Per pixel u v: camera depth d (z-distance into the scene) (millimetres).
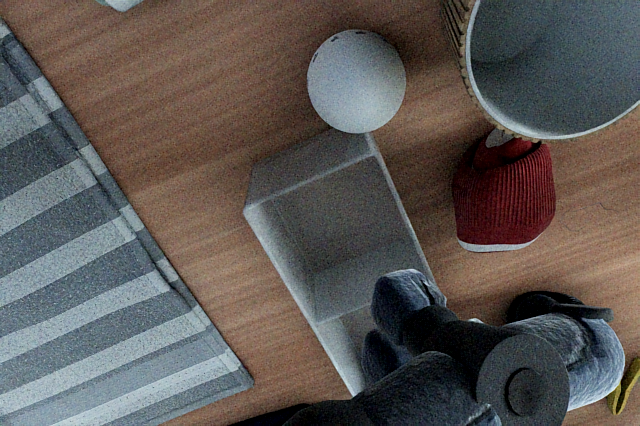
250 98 355
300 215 399
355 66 282
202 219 398
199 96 353
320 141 371
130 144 368
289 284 429
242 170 380
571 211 404
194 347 447
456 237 412
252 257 416
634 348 474
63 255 397
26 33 331
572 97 280
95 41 335
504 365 78
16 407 475
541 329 86
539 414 79
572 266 429
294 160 377
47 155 361
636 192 398
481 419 75
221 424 505
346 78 282
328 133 369
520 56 339
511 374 78
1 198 376
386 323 130
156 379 463
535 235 350
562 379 81
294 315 444
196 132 365
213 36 335
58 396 470
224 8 328
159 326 435
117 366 455
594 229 413
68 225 388
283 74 348
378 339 140
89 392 469
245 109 359
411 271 135
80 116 357
